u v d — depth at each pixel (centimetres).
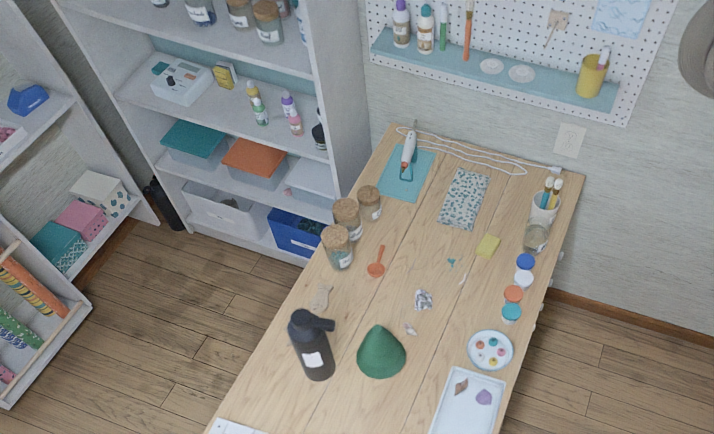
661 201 188.2
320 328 132.2
